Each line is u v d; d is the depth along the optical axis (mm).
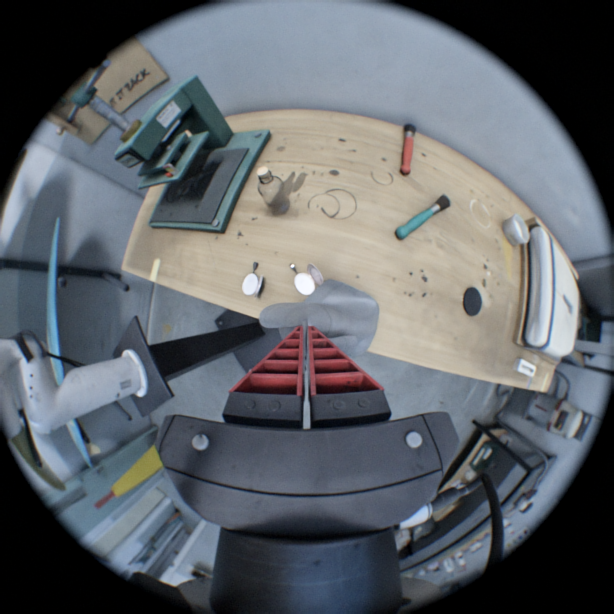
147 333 1420
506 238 212
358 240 271
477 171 216
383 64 92
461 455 979
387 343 267
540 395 473
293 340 113
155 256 333
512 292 217
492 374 229
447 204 224
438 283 251
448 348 250
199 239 312
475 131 133
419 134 237
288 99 246
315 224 280
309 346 106
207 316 1297
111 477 585
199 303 1307
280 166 286
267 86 203
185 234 318
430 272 253
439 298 252
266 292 293
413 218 239
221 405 1302
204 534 774
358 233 270
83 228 521
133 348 317
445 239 246
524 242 170
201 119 184
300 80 181
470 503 559
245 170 275
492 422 926
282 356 104
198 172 284
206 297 310
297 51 98
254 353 1231
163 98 95
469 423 986
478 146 164
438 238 248
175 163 193
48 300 277
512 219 175
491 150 145
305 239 283
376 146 257
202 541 664
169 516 1391
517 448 491
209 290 309
